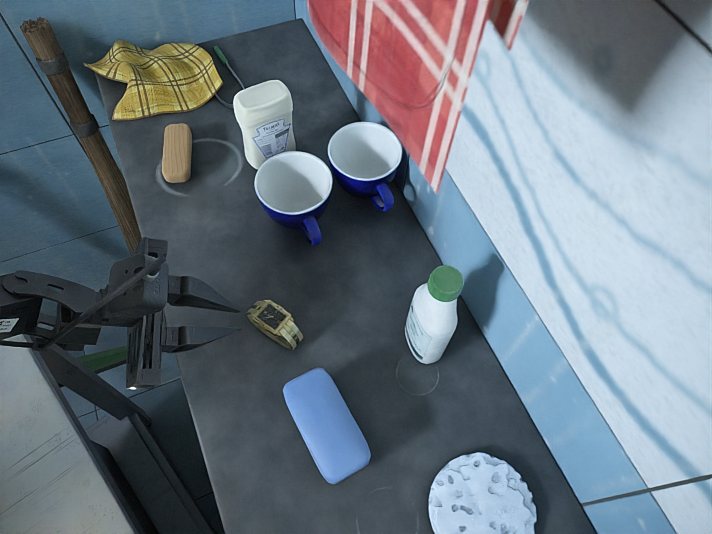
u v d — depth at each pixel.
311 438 0.552
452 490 0.567
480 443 0.606
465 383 0.639
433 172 0.237
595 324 0.446
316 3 0.276
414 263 0.715
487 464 0.581
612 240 0.392
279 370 0.639
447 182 0.621
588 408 0.501
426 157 0.239
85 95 0.949
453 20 0.182
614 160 0.363
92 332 0.496
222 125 0.819
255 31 0.924
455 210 0.626
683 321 0.354
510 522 0.554
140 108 0.815
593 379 0.477
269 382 0.631
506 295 0.579
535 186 0.460
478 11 0.167
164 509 1.115
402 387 0.634
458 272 0.520
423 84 0.218
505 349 0.627
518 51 0.419
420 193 0.710
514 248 0.529
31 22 0.810
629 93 0.332
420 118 0.230
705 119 0.290
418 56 0.214
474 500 0.563
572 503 0.579
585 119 0.376
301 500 0.572
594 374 0.473
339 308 0.680
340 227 0.738
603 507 0.538
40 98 0.919
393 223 0.744
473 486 0.570
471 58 0.179
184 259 0.706
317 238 0.665
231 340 0.655
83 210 1.178
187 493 1.142
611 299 0.416
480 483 0.571
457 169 0.586
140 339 0.511
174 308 0.672
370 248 0.724
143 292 0.442
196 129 0.814
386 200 0.690
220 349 0.649
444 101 0.206
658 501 0.448
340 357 0.649
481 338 0.667
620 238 0.383
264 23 0.974
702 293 0.332
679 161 0.315
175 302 0.590
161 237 0.721
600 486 0.529
